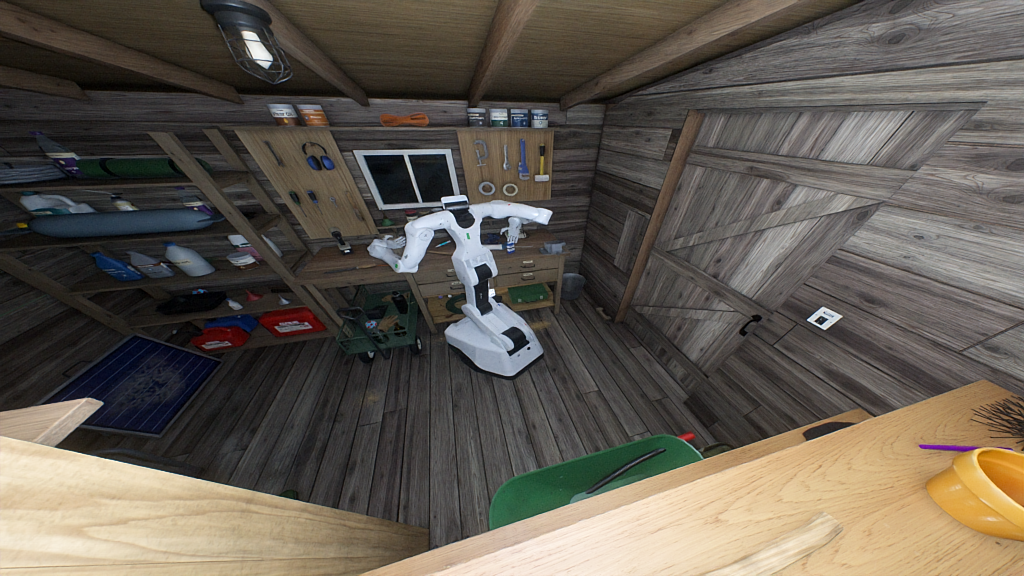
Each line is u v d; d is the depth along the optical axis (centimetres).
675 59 96.4
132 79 127.0
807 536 40.8
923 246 74.4
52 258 159.9
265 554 46.6
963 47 62.6
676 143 143.8
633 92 166.3
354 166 180.4
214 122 149.0
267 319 211.8
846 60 80.1
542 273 221.9
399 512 132.2
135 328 182.8
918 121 76.5
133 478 32.6
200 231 156.2
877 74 75.3
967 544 41.5
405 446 158.7
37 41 72.0
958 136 65.6
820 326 100.3
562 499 112.6
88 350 165.8
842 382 98.2
